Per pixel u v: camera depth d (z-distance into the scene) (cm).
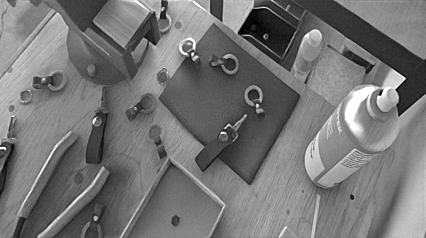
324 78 93.7
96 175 49.5
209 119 52.4
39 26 57.6
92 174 49.5
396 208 50.2
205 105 53.2
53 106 52.9
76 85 54.1
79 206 46.6
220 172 50.0
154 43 51.4
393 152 51.7
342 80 93.6
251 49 57.0
